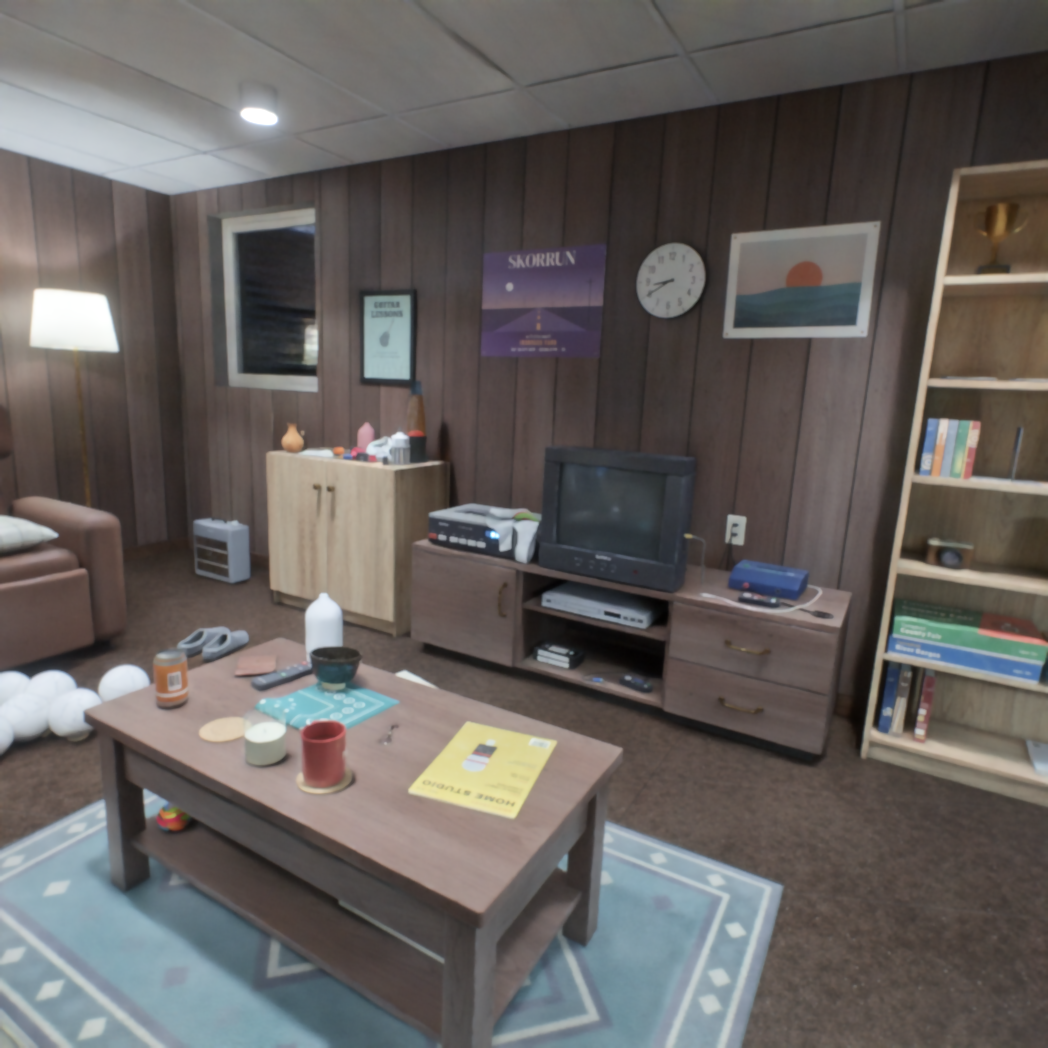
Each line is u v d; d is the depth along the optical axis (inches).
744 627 87.59
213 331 162.35
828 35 78.41
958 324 86.28
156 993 50.90
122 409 159.78
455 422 129.90
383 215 131.28
